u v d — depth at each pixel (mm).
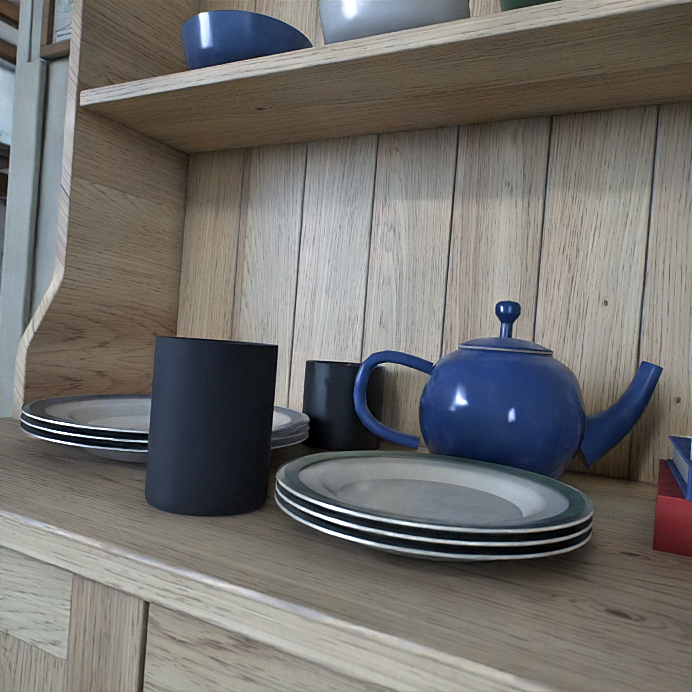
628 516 446
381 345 705
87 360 730
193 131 753
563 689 208
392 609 260
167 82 630
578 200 607
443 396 487
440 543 311
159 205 813
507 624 254
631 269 583
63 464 474
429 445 510
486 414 461
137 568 299
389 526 297
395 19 539
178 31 820
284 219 773
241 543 327
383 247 707
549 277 618
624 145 588
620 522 427
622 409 501
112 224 748
